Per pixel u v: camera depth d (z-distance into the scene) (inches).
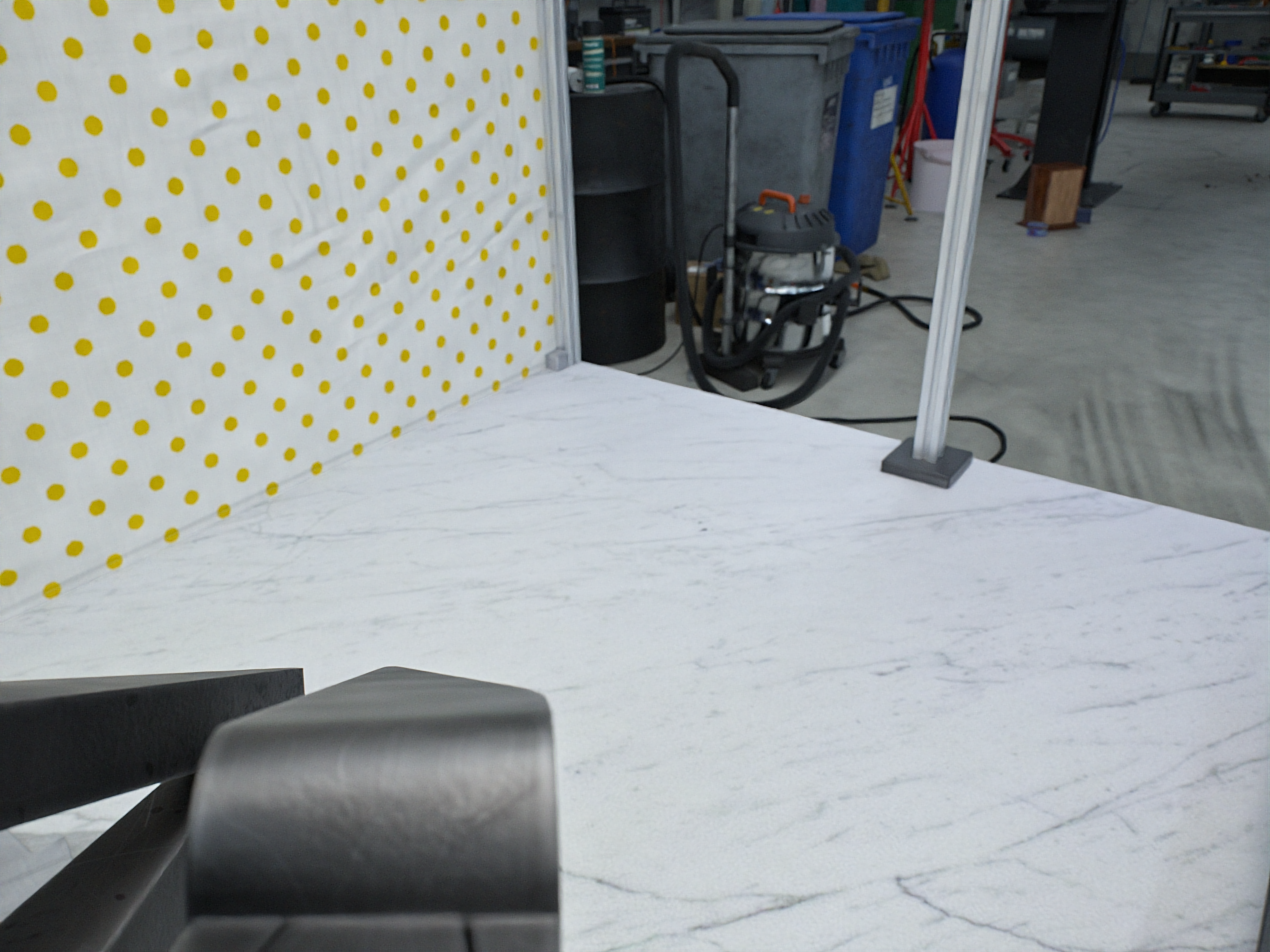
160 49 25.49
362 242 32.40
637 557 28.25
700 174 145.36
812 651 24.16
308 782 2.01
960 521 29.67
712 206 147.08
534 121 37.50
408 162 33.08
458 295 36.65
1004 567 27.34
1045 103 213.30
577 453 34.51
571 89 122.45
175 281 27.49
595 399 38.88
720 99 138.96
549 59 36.61
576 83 121.61
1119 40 210.44
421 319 35.44
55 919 3.49
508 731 2.12
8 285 24.02
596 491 31.93
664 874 18.28
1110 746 21.00
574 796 20.07
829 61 133.87
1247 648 23.88
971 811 19.47
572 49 193.27
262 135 28.47
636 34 224.38
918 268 170.40
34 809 2.98
